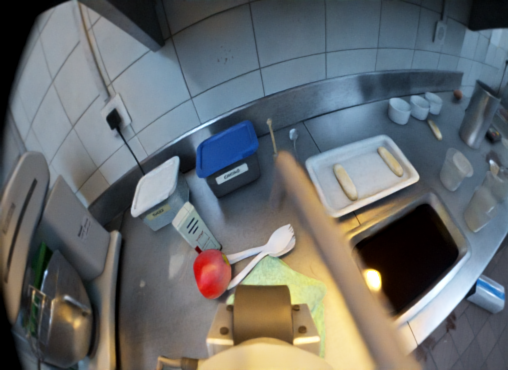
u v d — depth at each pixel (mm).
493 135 518
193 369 92
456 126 564
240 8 313
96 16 113
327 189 433
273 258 354
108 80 232
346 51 485
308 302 264
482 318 922
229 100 456
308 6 364
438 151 489
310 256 357
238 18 327
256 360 65
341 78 531
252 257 363
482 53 620
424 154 483
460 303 1024
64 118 170
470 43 561
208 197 451
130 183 423
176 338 279
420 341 258
